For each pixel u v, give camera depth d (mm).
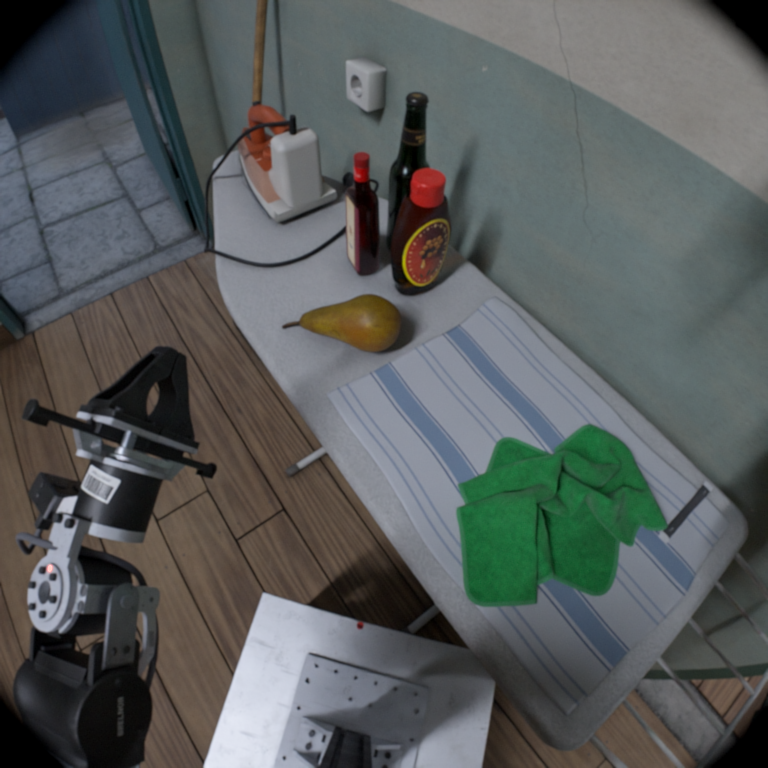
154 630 312
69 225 2027
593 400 552
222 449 1429
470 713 687
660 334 556
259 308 611
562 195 575
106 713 244
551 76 495
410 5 602
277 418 1500
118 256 1909
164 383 351
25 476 1333
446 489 481
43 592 268
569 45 455
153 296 1779
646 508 448
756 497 538
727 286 450
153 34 1211
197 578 1210
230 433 1461
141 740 262
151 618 311
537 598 423
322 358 570
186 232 2009
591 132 493
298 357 569
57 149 2432
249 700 682
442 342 591
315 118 1001
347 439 509
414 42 638
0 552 1194
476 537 450
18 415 1451
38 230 2011
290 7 842
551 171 570
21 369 1557
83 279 1827
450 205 775
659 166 448
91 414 296
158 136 1597
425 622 1161
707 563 444
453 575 432
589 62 448
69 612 255
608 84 445
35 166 2329
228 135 1570
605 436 505
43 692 244
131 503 298
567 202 574
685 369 548
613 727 1037
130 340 1653
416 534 454
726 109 361
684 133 407
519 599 415
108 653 257
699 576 436
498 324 614
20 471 1341
